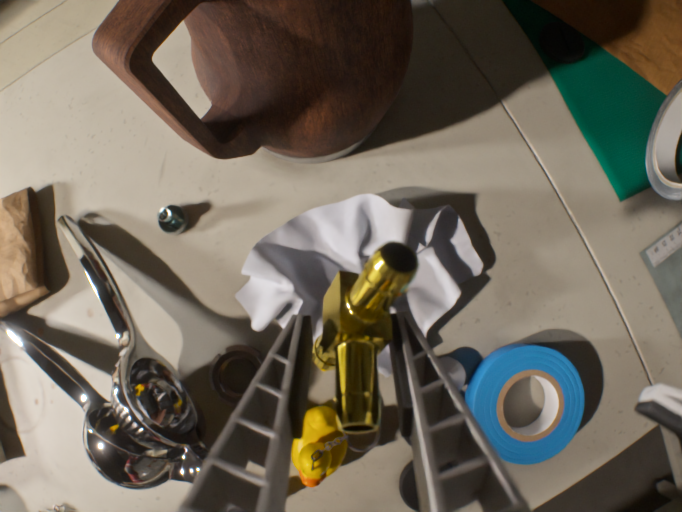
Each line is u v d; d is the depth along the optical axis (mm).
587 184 269
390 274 73
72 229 257
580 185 269
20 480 247
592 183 269
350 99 190
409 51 201
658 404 56
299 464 209
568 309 255
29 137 293
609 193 267
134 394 230
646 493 896
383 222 247
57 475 247
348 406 76
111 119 291
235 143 199
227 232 272
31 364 261
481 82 284
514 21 293
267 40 144
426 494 57
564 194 268
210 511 58
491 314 257
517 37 290
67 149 288
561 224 265
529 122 278
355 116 202
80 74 300
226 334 261
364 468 244
